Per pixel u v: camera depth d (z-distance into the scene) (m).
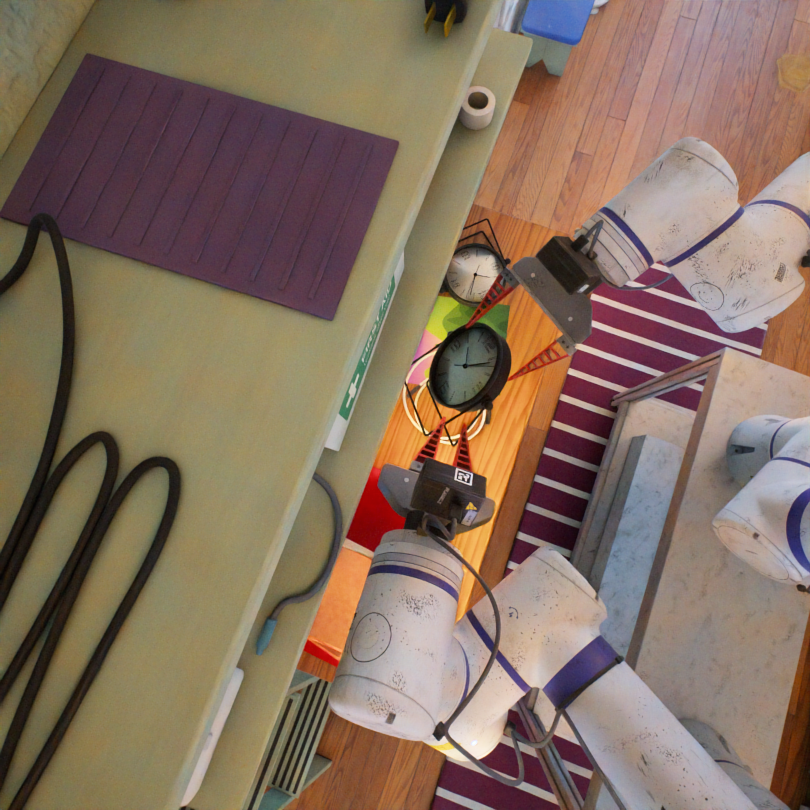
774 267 0.547
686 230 0.559
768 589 1.048
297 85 0.285
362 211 0.265
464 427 0.649
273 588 0.513
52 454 0.240
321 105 0.282
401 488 0.559
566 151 2.047
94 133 0.276
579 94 2.101
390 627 0.431
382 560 0.486
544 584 0.512
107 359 0.252
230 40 0.291
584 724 0.453
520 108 2.089
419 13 0.294
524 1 2.125
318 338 0.254
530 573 0.528
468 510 0.470
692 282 0.591
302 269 0.259
